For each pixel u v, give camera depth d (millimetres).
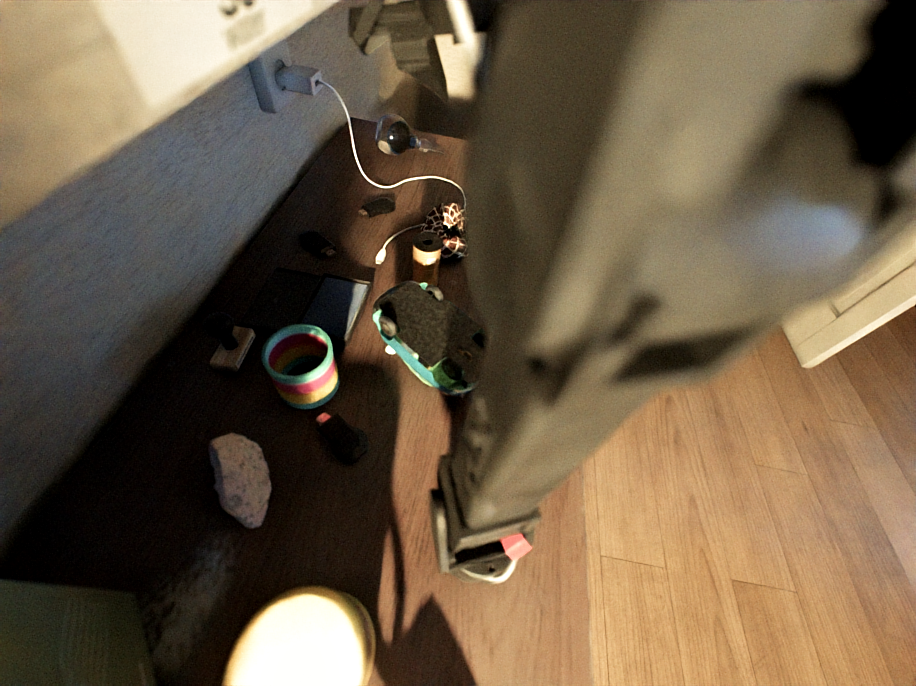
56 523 344
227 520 362
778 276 78
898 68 79
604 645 954
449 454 283
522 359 123
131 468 379
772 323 94
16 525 348
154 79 136
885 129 82
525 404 126
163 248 450
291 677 231
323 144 811
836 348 1493
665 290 72
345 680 233
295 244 600
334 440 409
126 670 268
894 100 80
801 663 983
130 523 351
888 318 1341
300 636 243
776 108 76
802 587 1094
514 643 334
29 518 358
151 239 431
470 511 233
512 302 84
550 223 64
